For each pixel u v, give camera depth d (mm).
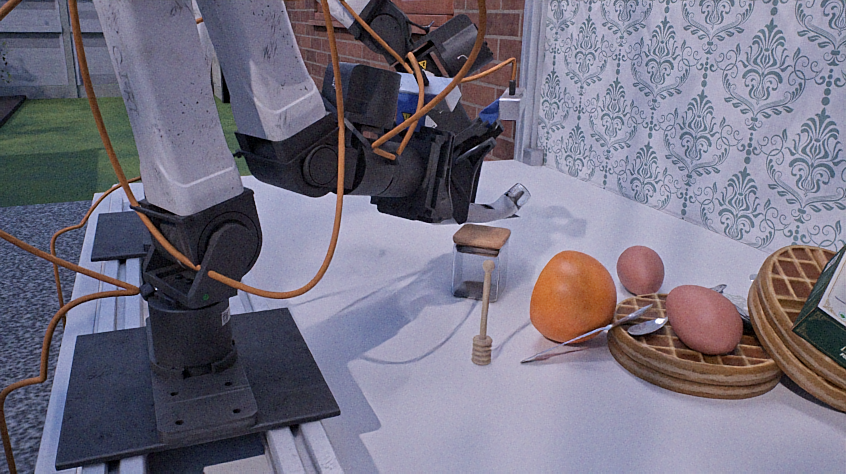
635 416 579
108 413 479
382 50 777
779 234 992
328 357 663
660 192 1222
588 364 666
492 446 533
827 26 887
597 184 1395
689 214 1160
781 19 951
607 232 1088
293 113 519
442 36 790
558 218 1157
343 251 962
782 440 549
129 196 502
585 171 1429
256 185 1313
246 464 501
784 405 601
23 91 8132
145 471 436
